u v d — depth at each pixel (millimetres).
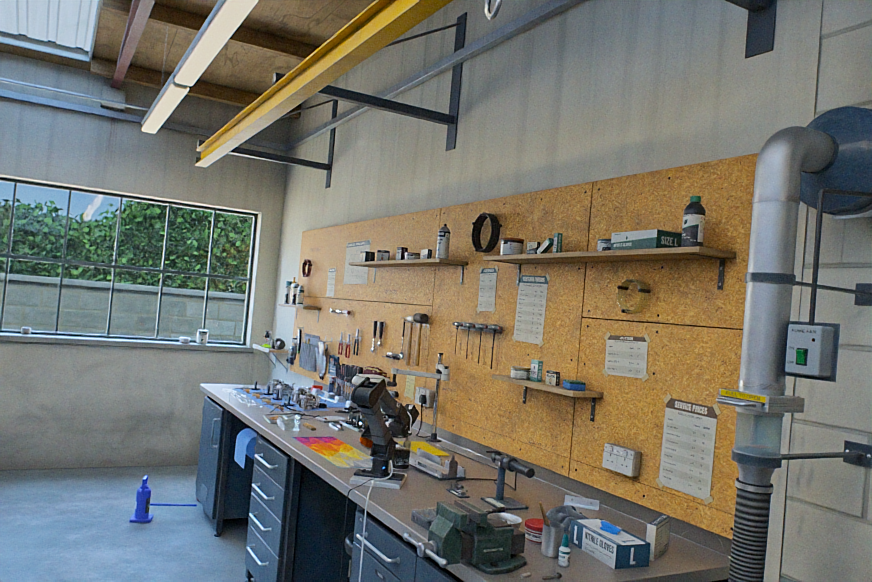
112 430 6050
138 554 4139
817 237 1579
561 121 3113
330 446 3295
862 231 1921
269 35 5343
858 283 1914
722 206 2284
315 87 3080
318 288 5559
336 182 5517
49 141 5775
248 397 4640
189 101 6295
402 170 4491
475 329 3495
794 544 2011
